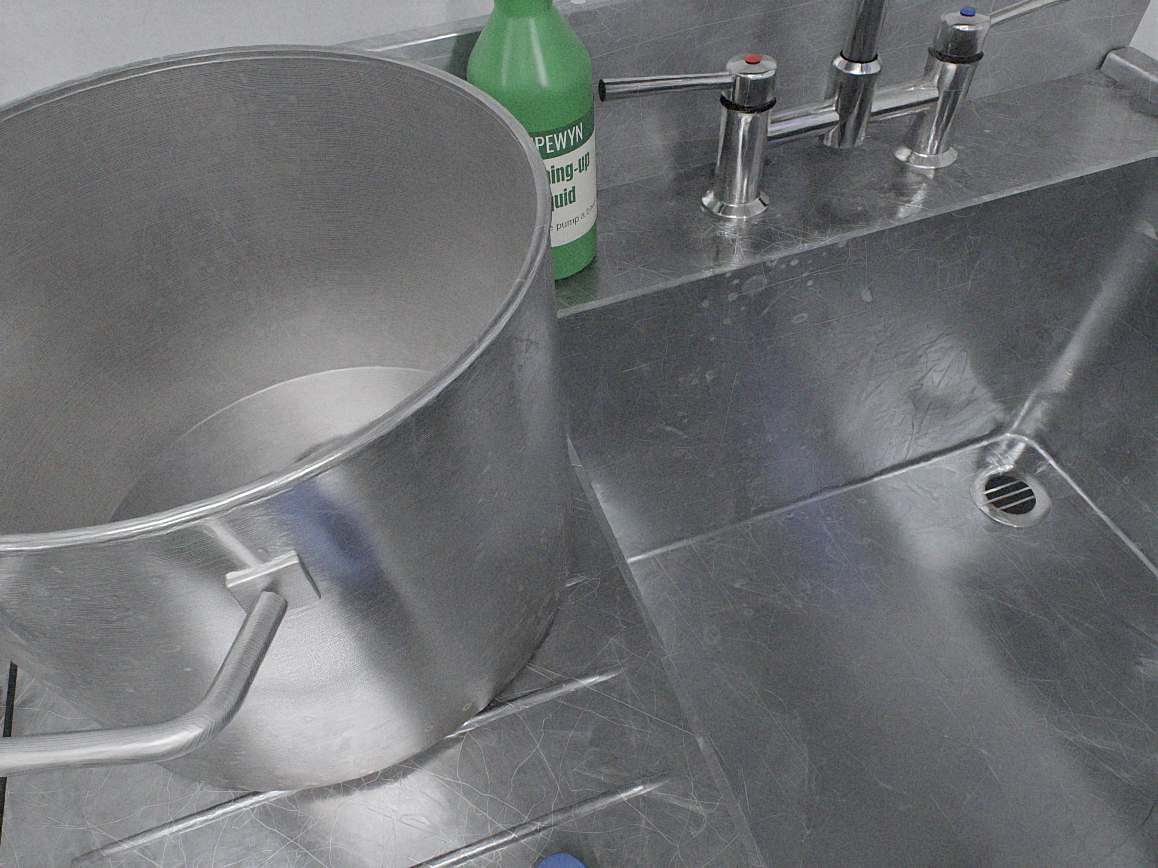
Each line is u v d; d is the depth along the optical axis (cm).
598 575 45.1
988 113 73.9
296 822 37.5
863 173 68.7
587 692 40.9
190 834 37.4
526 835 36.5
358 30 55.2
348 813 37.7
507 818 37.3
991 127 72.4
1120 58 75.8
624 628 43.0
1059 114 73.3
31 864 36.8
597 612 43.7
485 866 36.0
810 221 64.8
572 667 41.8
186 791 38.6
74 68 51.2
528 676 41.6
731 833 36.5
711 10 60.4
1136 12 74.6
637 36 59.9
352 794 38.2
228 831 37.4
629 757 38.8
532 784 38.2
